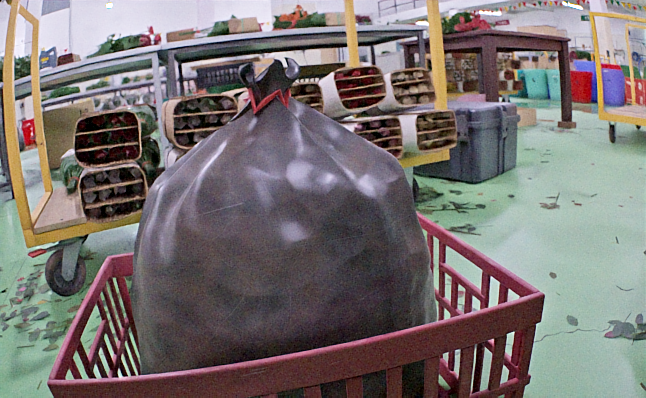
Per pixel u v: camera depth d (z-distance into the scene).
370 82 1.199
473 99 6.709
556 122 3.531
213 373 0.328
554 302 0.804
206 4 12.219
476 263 0.505
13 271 1.182
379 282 0.405
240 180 0.382
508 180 1.745
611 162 1.937
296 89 1.048
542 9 13.625
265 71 0.403
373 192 0.397
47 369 0.684
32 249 1.390
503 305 0.382
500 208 1.408
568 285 0.859
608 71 5.361
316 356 0.345
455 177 1.771
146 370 0.417
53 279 0.957
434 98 1.302
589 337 0.665
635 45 13.808
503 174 1.850
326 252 0.384
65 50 14.864
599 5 8.815
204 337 0.370
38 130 1.271
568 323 0.723
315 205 0.382
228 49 3.287
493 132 1.703
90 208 0.846
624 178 1.631
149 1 15.913
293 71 0.411
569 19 13.288
